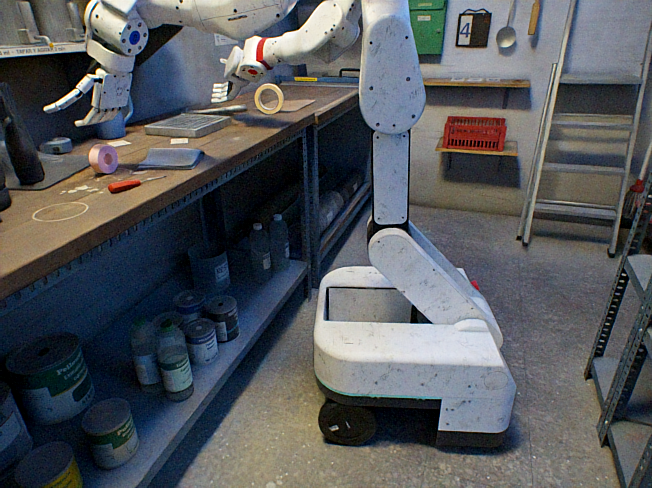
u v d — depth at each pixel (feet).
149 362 4.286
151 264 6.123
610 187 8.968
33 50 3.605
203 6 2.970
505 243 8.699
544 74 8.513
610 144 8.649
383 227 4.209
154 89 5.716
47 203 3.073
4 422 3.632
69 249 2.567
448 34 8.761
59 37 3.993
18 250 2.454
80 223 2.763
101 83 3.254
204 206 7.032
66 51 3.873
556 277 7.563
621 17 7.790
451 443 4.484
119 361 4.926
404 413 5.041
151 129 4.779
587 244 8.606
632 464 4.102
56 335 4.363
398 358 4.067
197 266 5.910
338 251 8.512
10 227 2.729
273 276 6.466
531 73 8.576
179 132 4.675
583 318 6.553
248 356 5.921
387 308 5.223
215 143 4.467
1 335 4.284
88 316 5.226
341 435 4.618
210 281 6.002
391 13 3.318
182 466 4.503
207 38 6.601
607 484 4.284
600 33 7.976
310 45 4.039
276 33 8.600
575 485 4.275
